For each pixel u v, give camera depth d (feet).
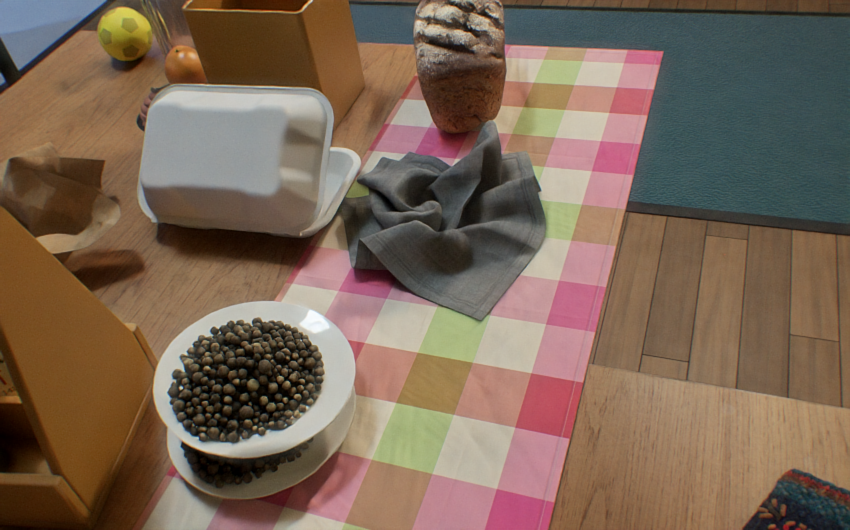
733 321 4.950
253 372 1.665
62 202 2.280
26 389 1.481
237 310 1.868
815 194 5.641
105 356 1.731
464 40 2.331
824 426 2.666
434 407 1.782
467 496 1.610
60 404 1.575
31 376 1.492
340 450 1.734
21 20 9.988
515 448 1.675
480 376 1.827
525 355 1.852
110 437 1.745
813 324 4.845
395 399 1.814
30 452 1.823
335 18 2.558
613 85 2.621
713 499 2.535
